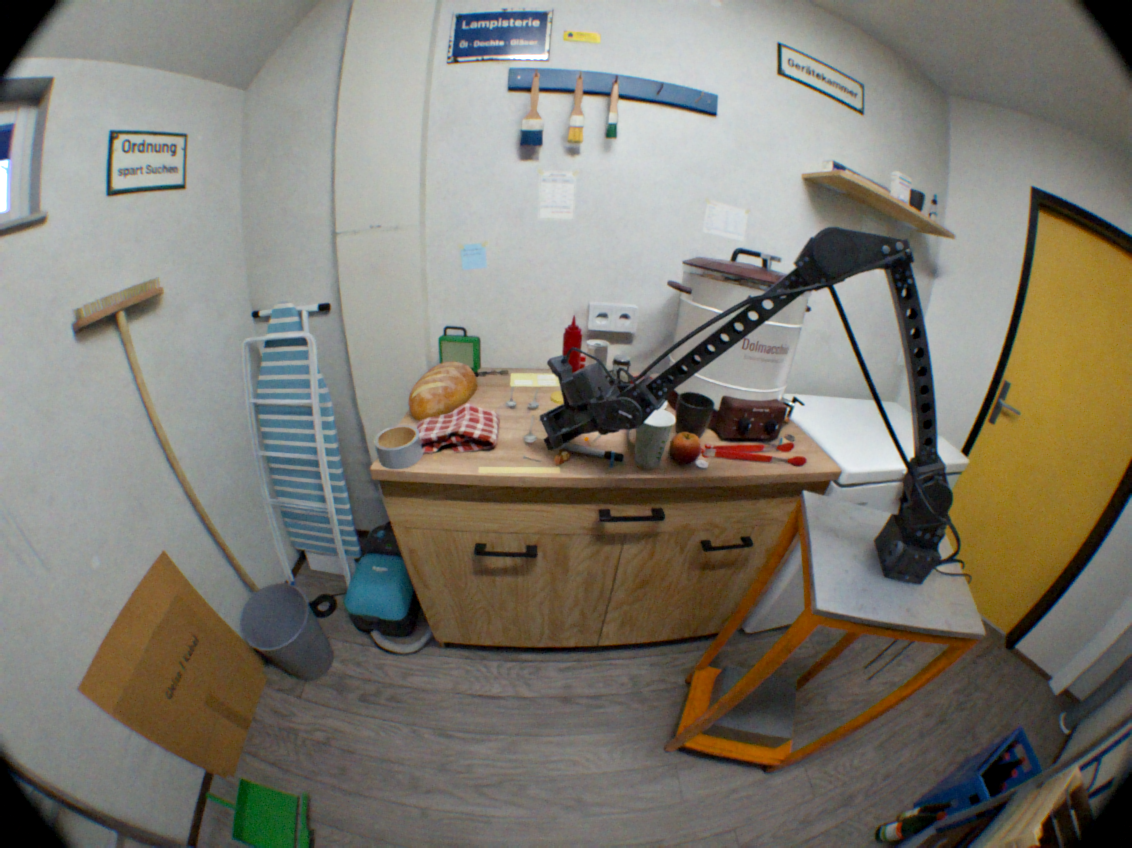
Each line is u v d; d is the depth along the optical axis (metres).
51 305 0.213
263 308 1.014
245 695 0.698
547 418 0.713
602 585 0.925
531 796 0.696
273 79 0.610
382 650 1.073
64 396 0.286
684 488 0.772
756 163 0.895
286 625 0.969
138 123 0.275
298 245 0.930
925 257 1.015
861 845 0.357
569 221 0.987
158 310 0.576
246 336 1.000
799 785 0.639
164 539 0.601
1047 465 0.718
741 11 0.609
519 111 0.812
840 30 0.580
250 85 0.594
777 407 0.818
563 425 0.709
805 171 0.896
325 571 1.324
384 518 1.507
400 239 0.920
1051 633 0.520
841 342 1.207
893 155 0.819
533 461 0.750
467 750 0.808
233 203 0.778
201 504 0.782
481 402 0.968
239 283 0.915
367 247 0.919
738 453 0.778
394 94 0.699
